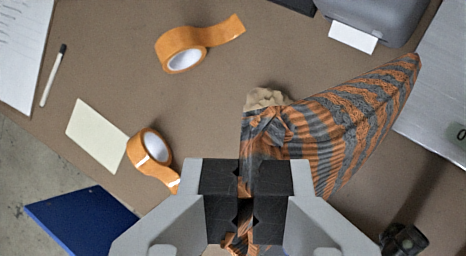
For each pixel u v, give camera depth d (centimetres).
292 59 56.4
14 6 79.0
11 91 84.1
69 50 74.7
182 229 8.6
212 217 9.4
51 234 78.2
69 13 73.0
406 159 52.4
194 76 63.9
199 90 64.1
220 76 61.9
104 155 75.7
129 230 7.9
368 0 39.3
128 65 69.3
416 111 48.7
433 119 48.0
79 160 79.1
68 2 72.6
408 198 53.3
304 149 11.1
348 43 48.3
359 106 11.1
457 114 46.7
